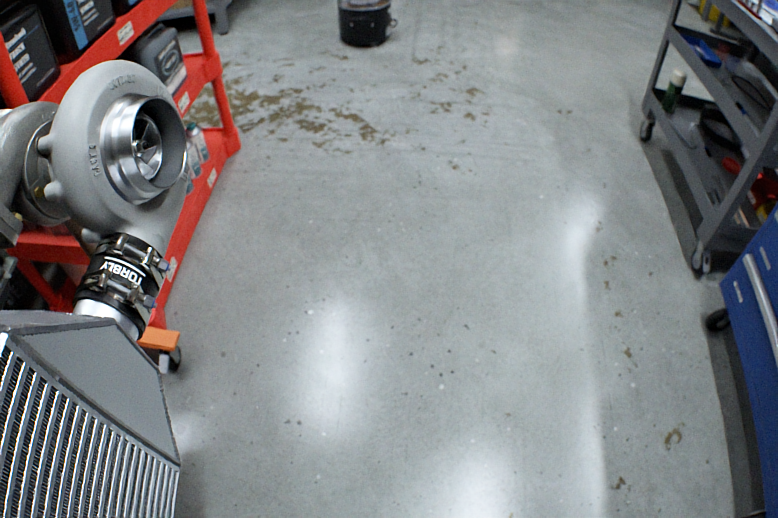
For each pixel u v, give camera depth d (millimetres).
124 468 340
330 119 1924
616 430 1118
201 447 1092
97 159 386
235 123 1927
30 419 234
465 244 1509
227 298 1379
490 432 1134
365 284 1414
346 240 1518
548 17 2696
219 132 1776
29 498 211
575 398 1183
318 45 2366
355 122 1908
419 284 1414
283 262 1464
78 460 275
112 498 311
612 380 1210
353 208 1604
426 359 1264
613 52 2434
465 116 1939
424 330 1319
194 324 1320
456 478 1061
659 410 1143
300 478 1058
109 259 415
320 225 1557
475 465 1081
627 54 2437
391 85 2089
